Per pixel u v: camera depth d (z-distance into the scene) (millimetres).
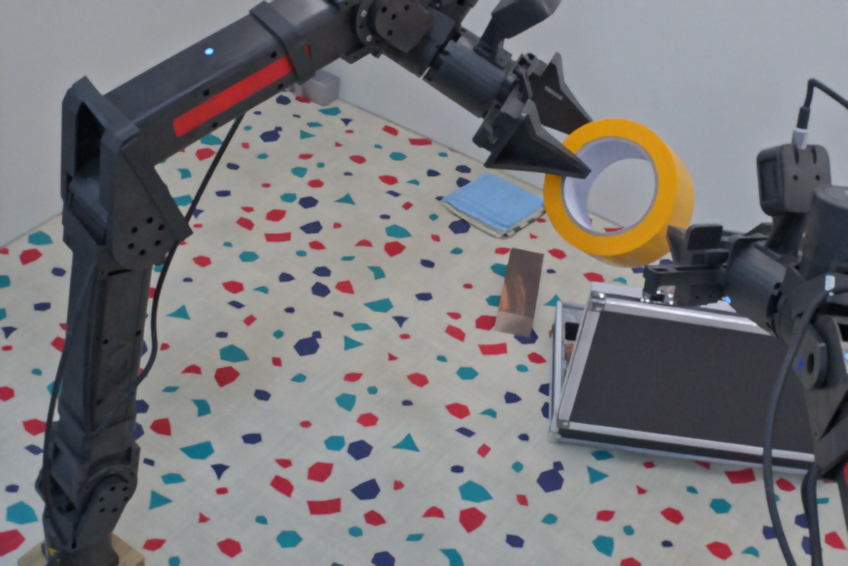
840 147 1452
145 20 1541
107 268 919
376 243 1588
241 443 1282
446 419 1349
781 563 1235
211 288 1477
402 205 1662
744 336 1175
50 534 1062
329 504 1231
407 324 1468
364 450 1297
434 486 1268
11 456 1223
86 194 912
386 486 1260
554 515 1256
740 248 868
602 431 1286
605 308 1166
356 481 1261
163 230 918
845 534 1276
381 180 1704
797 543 1259
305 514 1217
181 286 1473
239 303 1461
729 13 1456
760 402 1235
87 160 940
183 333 1407
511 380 1412
